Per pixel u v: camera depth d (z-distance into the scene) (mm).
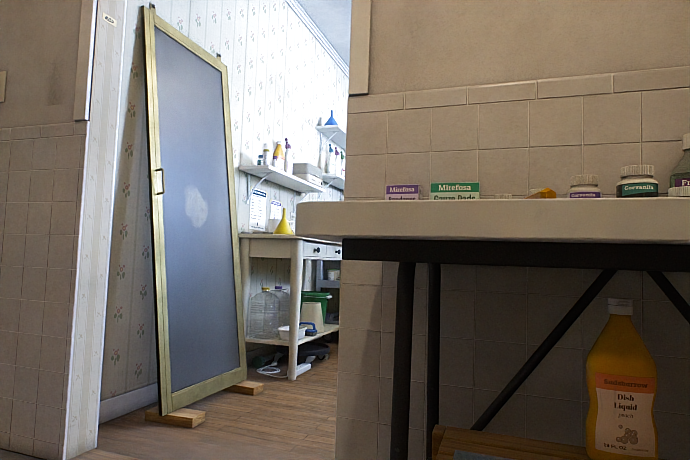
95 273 1534
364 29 1184
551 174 1016
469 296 1056
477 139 1076
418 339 1087
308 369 2742
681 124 940
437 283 938
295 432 1751
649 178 866
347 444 1126
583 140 1000
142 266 1977
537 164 1027
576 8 1032
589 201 485
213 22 2436
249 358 2806
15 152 1599
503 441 689
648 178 865
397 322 649
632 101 973
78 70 1516
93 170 1521
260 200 2931
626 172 884
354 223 572
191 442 1623
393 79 1165
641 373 611
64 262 1484
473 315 1050
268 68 3011
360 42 1185
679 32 962
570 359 977
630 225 471
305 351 2801
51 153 1539
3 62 1668
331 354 3231
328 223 583
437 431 721
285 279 3287
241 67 2701
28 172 1570
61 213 1504
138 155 1947
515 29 1073
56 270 1493
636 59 985
